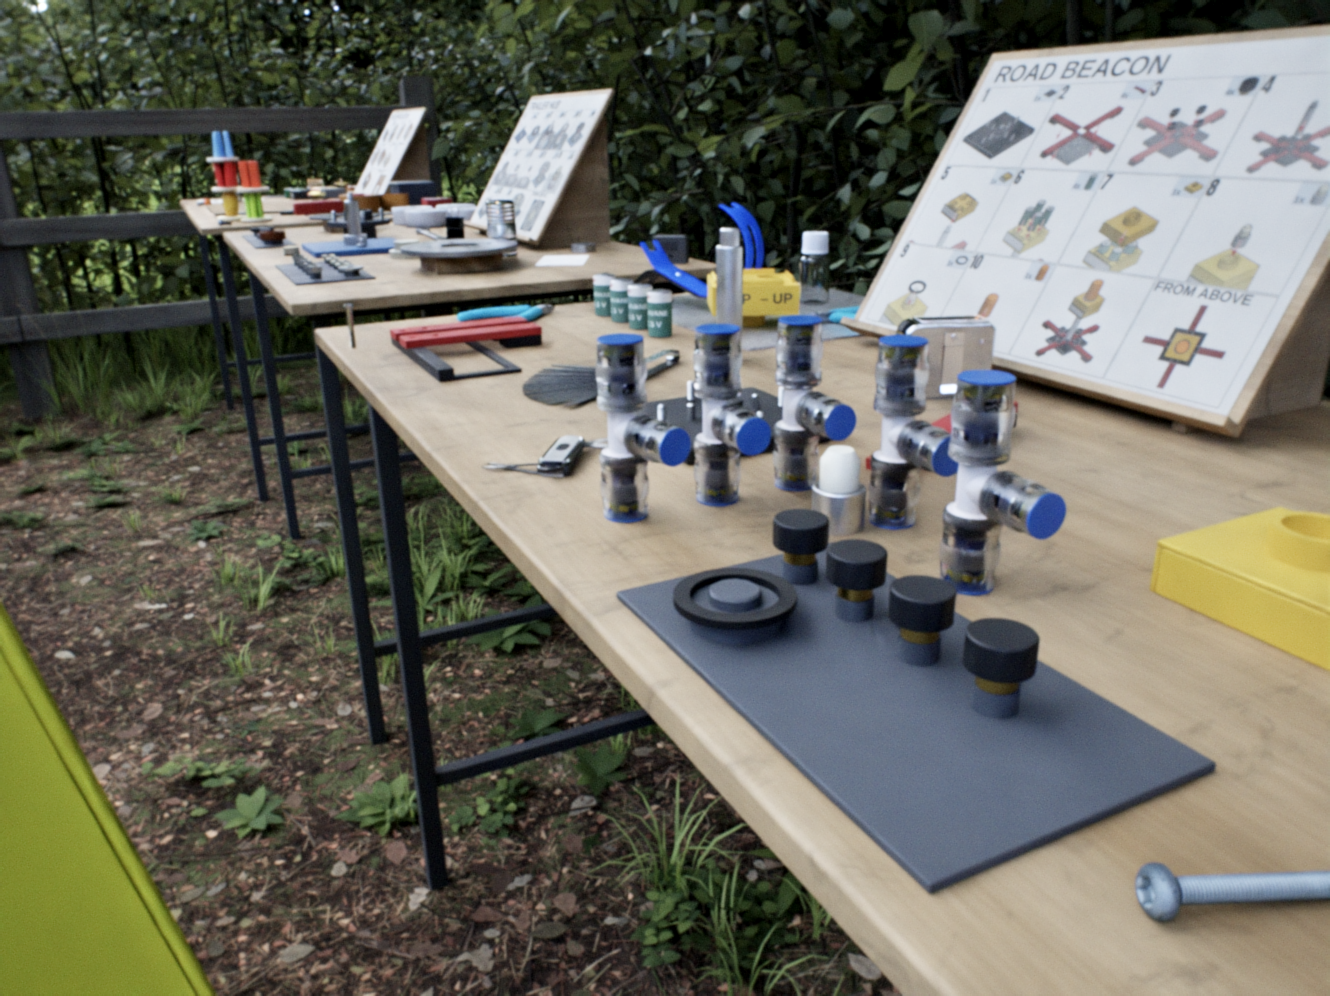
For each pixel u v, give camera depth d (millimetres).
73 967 613
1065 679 406
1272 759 359
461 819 1500
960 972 272
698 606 443
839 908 309
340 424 1513
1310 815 330
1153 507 595
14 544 2563
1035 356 845
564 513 602
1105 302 808
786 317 611
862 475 658
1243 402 688
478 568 2318
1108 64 899
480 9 13170
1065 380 795
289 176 4098
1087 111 898
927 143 2678
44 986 603
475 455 711
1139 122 847
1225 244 741
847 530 561
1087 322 815
